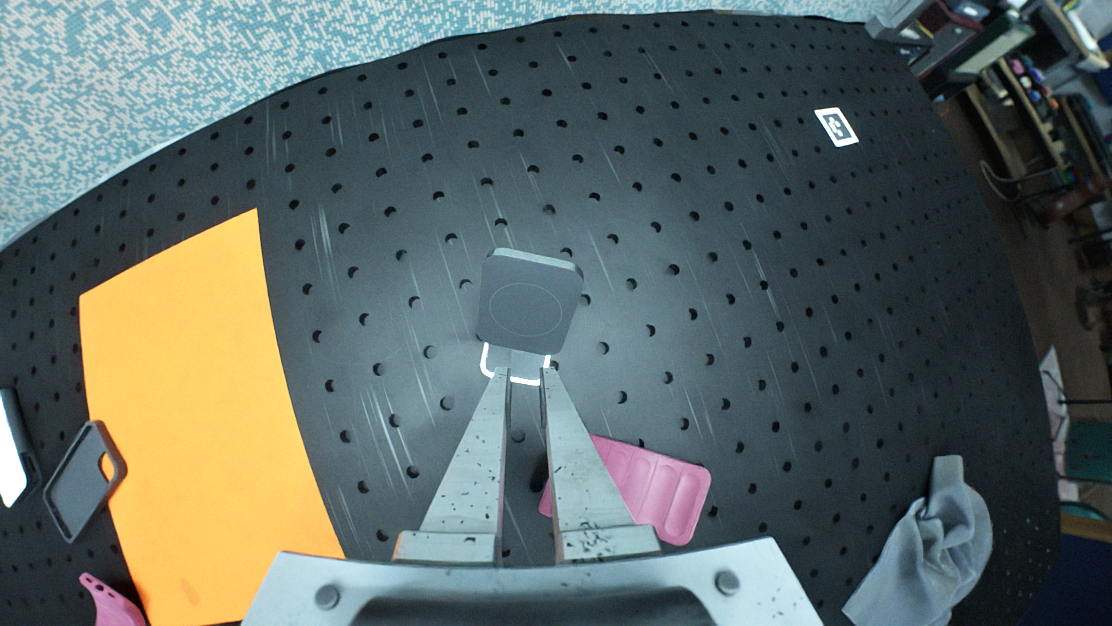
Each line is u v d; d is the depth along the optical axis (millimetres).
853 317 382
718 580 71
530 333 242
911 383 378
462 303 333
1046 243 1722
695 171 388
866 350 376
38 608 195
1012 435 394
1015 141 1740
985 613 332
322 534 280
